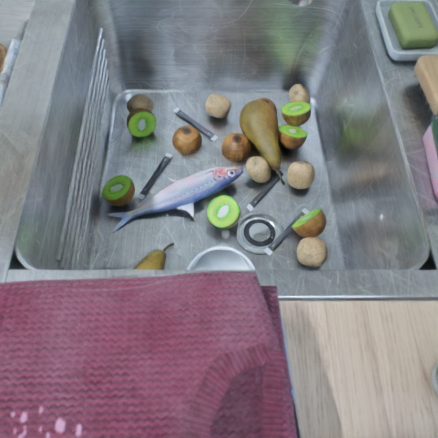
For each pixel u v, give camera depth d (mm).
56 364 342
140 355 346
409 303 462
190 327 359
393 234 588
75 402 329
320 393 417
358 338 443
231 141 866
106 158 883
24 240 521
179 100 966
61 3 716
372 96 667
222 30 866
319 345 440
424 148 567
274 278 476
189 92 978
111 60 904
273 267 766
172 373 339
